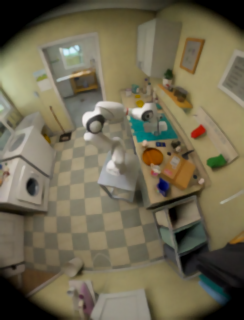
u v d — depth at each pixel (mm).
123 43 1197
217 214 799
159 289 606
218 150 698
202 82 719
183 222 1053
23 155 1223
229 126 601
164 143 1242
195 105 917
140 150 1196
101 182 1071
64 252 1249
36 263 1049
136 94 1912
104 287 731
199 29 458
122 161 795
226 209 693
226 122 620
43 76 1295
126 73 1710
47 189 1732
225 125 636
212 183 876
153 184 999
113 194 1831
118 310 347
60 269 1079
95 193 1829
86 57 2936
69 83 3280
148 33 784
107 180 1084
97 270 1145
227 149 651
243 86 388
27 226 1372
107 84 1846
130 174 1123
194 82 814
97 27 899
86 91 3988
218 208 791
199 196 1094
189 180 930
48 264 1087
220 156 679
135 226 1559
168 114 1494
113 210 1689
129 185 1062
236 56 337
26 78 1180
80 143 2410
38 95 1557
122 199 1658
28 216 1476
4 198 809
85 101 3475
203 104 807
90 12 688
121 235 1479
